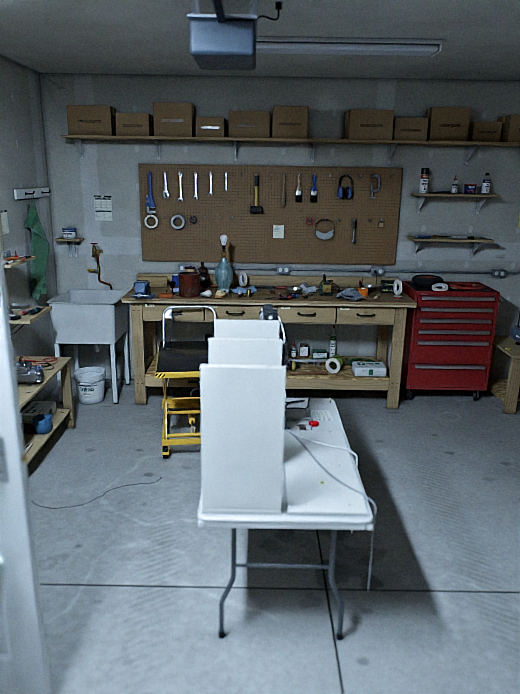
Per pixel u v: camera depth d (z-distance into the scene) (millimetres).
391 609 2549
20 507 1783
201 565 2815
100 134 4499
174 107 4442
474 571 2804
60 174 4813
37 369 3581
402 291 4886
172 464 3788
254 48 2350
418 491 3510
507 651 2333
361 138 4478
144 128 4491
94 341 4593
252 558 2873
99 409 4648
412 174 4795
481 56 3703
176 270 5038
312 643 2357
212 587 2674
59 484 3524
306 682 2175
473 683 2182
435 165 4774
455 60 3843
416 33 3139
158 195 4831
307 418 2986
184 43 3470
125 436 4180
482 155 4749
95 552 2899
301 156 4760
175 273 5045
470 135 4546
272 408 2034
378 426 4415
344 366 4952
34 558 1866
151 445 4048
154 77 4596
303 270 5011
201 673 2207
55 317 4531
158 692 2123
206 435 2065
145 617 2480
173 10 2772
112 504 3321
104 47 3617
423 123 4480
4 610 1901
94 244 4843
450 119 4472
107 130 4492
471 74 4351
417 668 2245
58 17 2931
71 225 4932
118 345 5237
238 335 2639
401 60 3871
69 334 4575
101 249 4989
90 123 4475
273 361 2343
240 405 2031
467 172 4788
